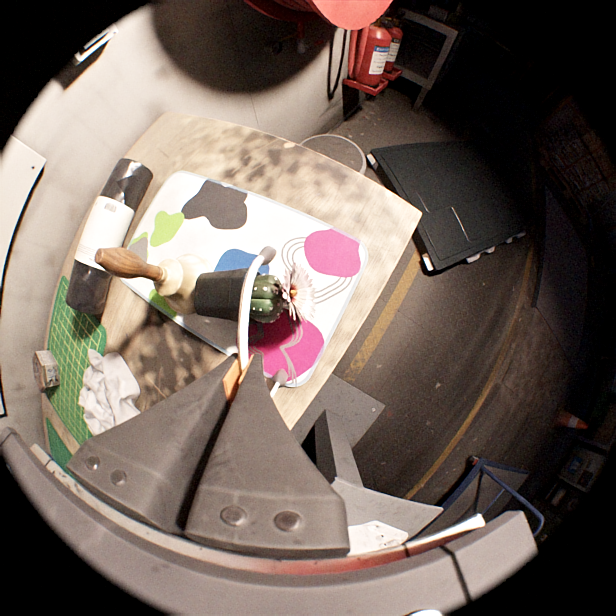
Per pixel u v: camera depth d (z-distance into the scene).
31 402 0.222
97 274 0.233
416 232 1.110
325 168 0.292
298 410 0.271
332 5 0.144
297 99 0.695
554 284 1.062
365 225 0.285
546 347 1.049
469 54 1.289
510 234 1.076
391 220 0.286
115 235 0.245
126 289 0.284
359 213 0.287
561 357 1.024
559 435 1.029
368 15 0.210
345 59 0.647
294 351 0.274
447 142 1.125
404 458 1.094
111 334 0.279
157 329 0.279
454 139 1.239
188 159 0.298
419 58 0.713
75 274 0.207
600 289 1.133
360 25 0.247
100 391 0.234
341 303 0.277
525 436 1.065
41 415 0.261
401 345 1.142
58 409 0.265
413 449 1.097
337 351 0.276
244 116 0.557
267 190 0.290
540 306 1.053
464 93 1.307
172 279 0.223
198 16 0.119
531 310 1.095
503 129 1.271
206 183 0.291
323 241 0.282
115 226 0.239
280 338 0.275
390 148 1.118
